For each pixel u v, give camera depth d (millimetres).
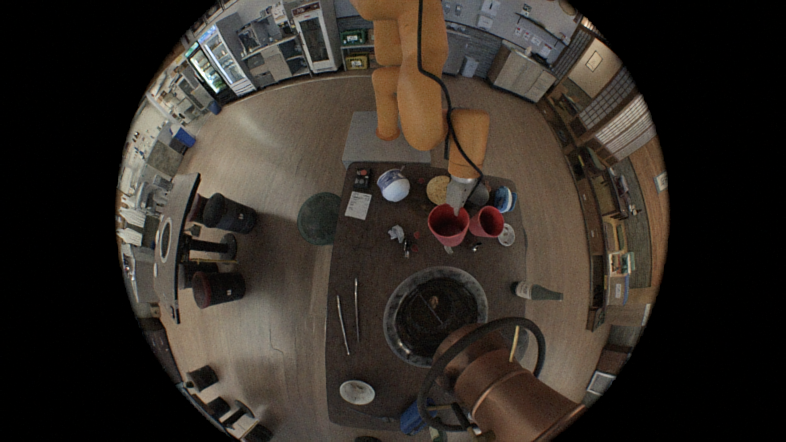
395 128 611
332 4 947
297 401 693
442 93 1819
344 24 1380
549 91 1575
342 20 1302
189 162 1493
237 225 993
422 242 489
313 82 1919
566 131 1468
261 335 895
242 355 783
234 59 1071
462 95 1838
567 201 1372
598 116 785
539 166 1502
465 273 458
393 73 368
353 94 1758
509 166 1462
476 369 142
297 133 1534
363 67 1986
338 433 572
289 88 1902
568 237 1225
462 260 473
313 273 1103
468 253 480
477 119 194
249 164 1410
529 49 1075
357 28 1431
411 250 481
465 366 157
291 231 1197
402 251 480
